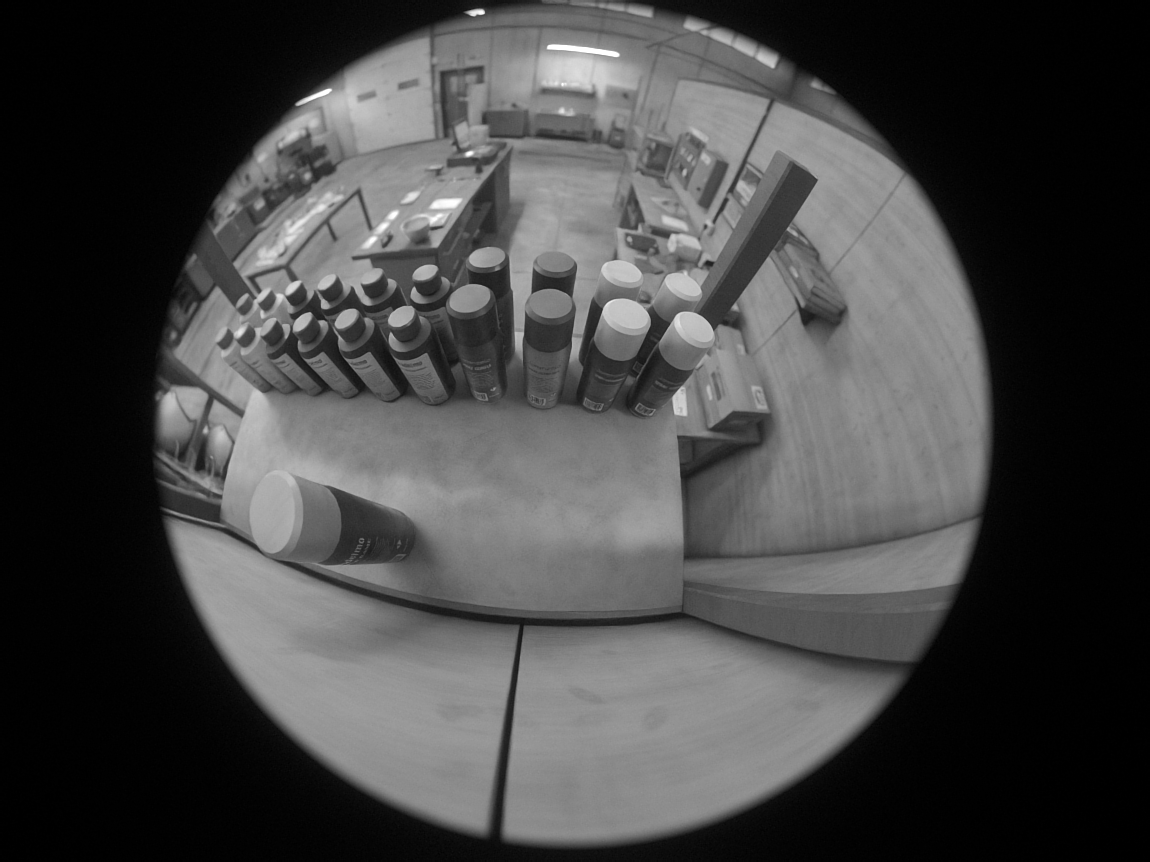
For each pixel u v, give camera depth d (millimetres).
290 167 3053
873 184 415
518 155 4306
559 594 296
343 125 3527
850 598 114
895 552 327
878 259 525
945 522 302
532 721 98
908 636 50
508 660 180
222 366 1781
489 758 63
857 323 684
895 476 523
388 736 58
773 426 1186
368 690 87
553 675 160
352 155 4580
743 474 1386
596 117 4723
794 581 405
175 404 394
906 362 488
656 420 399
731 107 1063
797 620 137
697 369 1363
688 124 1732
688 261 1767
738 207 1038
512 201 3320
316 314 291
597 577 309
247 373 270
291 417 322
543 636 251
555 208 3327
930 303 356
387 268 1475
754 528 1225
